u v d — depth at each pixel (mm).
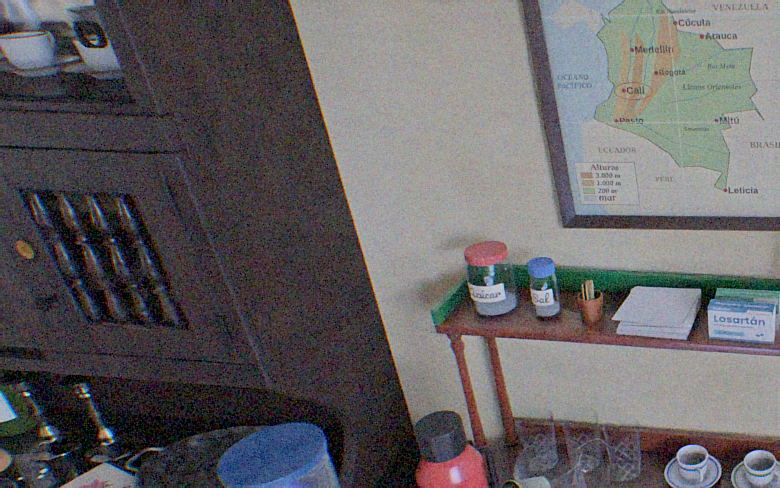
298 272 1216
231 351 1139
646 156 1220
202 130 1017
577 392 1501
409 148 1277
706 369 1435
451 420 1156
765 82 1137
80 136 979
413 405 1572
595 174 1247
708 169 1218
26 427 1591
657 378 1460
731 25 1102
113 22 898
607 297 1329
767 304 1185
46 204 1051
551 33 1139
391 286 1426
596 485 1431
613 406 1508
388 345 1477
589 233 1318
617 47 1138
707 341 1203
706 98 1161
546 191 1287
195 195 1012
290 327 1205
